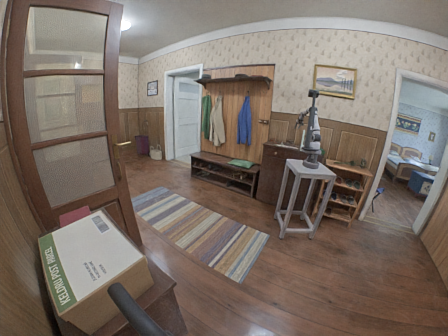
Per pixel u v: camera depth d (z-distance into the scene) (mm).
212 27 2182
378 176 1571
